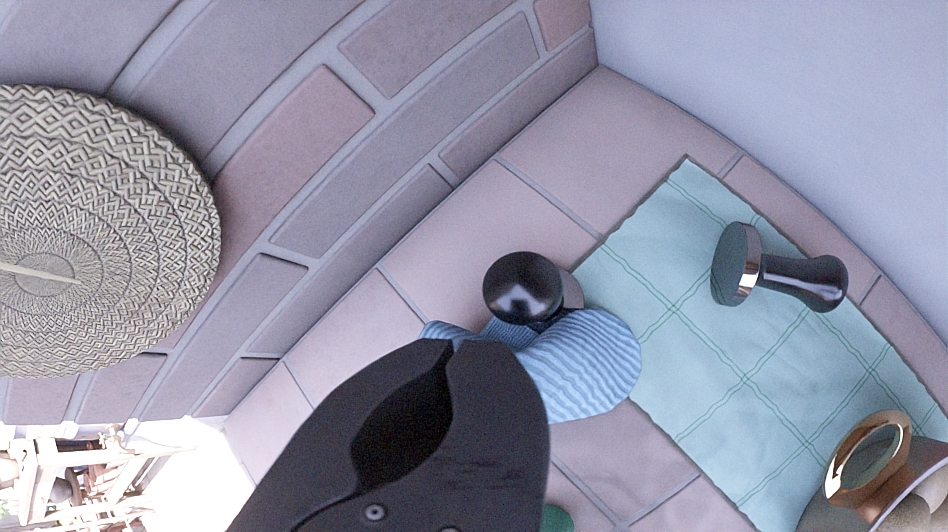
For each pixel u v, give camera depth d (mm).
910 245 143
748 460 189
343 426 89
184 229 166
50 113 83
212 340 263
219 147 164
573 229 275
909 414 143
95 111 97
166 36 107
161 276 175
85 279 138
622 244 258
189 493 1491
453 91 234
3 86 64
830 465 119
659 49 228
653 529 200
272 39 137
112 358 183
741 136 234
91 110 95
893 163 124
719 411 206
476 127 279
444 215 316
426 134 252
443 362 132
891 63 89
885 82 98
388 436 105
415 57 195
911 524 78
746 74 180
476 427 87
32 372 138
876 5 75
